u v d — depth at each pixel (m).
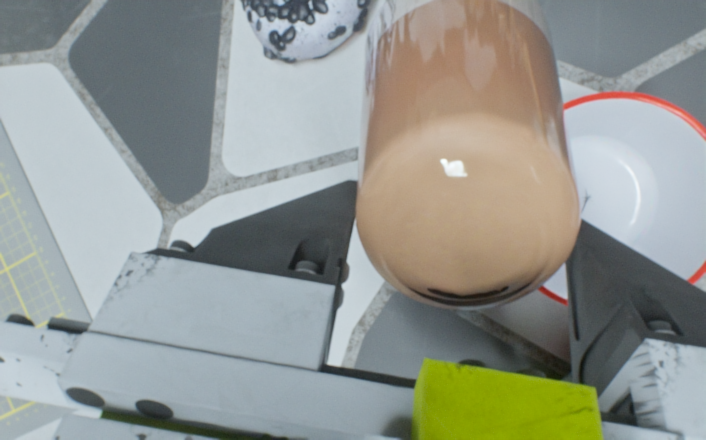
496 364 0.370
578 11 0.341
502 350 0.368
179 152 0.412
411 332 0.382
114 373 0.101
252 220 0.145
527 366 0.365
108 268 0.434
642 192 0.333
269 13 0.354
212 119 0.404
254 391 0.101
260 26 0.357
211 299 0.114
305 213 0.153
